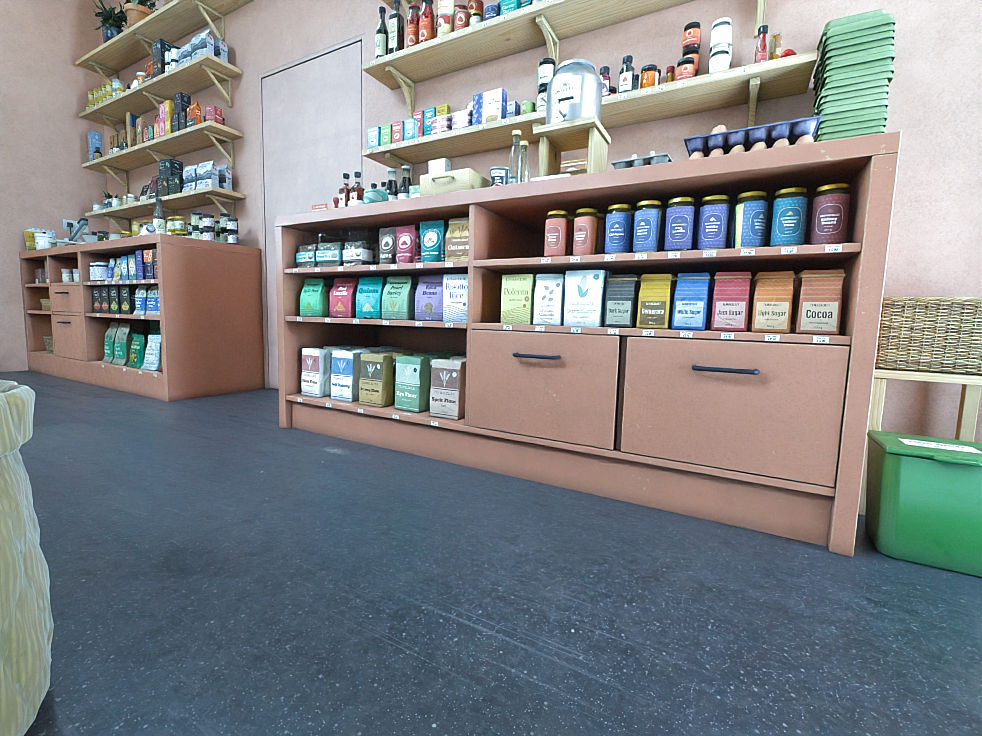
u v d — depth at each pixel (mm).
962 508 952
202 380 2676
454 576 909
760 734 578
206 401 2560
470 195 1449
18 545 507
